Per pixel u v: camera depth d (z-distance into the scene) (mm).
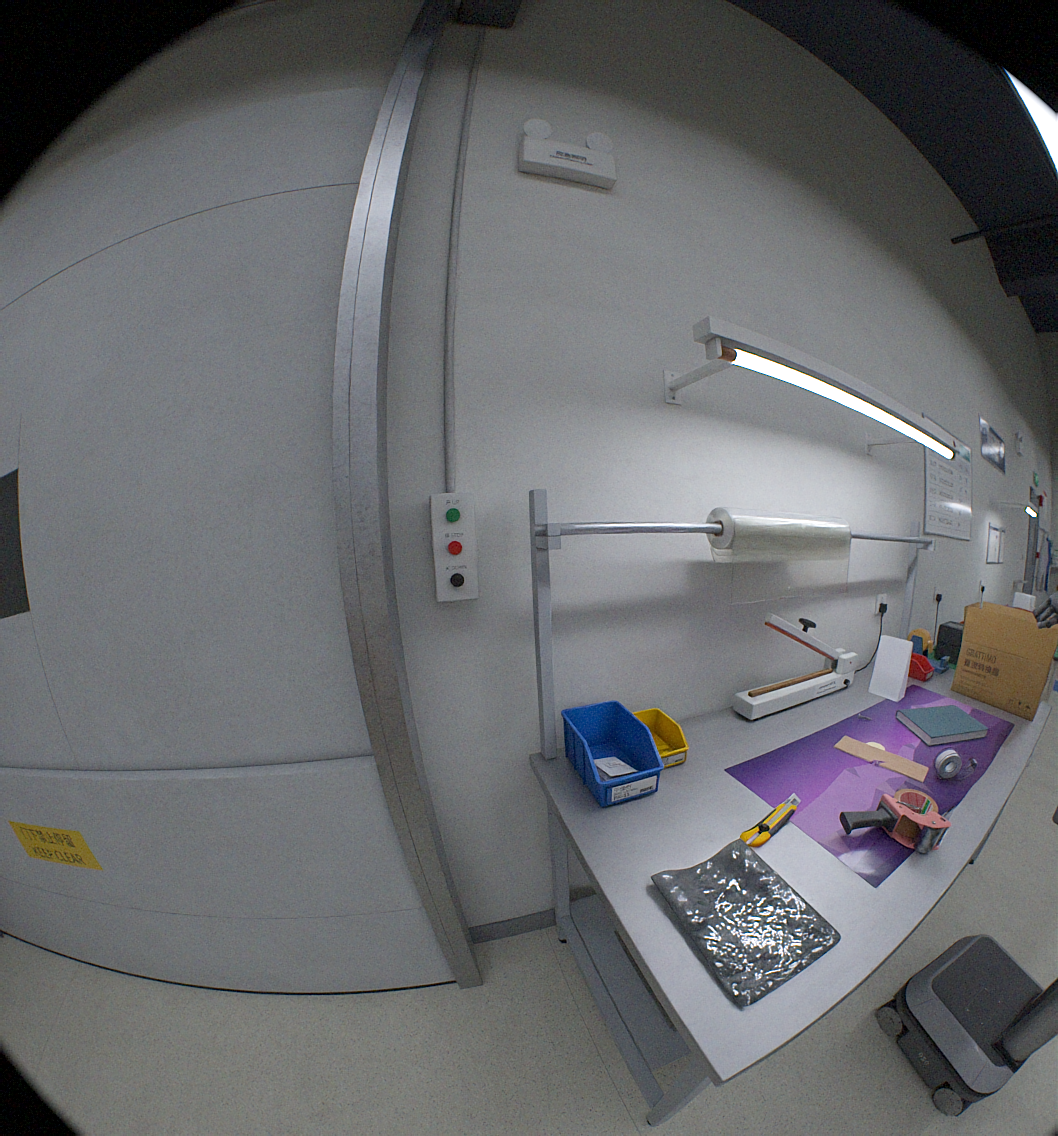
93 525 428
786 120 719
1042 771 1327
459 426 764
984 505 1816
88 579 443
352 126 379
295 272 492
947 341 1353
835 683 1168
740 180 774
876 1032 563
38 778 386
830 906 446
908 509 1382
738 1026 300
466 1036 757
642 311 818
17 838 333
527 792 1026
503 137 555
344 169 430
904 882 440
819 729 972
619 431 880
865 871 490
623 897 534
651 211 740
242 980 683
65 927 402
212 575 560
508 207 640
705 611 1080
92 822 467
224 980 661
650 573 994
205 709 598
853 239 978
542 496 786
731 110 659
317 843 694
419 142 499
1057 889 638
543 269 718
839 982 319
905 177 1018
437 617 845
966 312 1438
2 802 311
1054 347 2379
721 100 633
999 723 799
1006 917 691
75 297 255
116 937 499
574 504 888
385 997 847
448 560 773
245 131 269
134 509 465
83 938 436
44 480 341
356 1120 424
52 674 423
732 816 695
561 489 870
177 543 519
